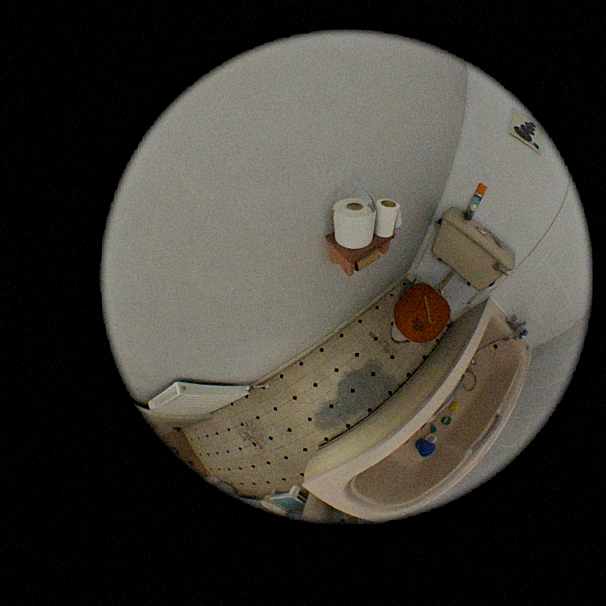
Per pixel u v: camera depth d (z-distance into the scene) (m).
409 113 0.247
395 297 1.424
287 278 0.443
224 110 0.076
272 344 0.661
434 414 0.463
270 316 0.507
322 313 0.793
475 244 0.610
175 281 0.186
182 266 0.188
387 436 0.422
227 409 0.724
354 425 0.764
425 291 0.939
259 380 0.882
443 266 1.087
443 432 0.542
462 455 0.253
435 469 0.275
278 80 0.079
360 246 0.382
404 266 1.267
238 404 0.782
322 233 0.415
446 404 0.464
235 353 0.495
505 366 0.609
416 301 0.897
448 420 0.589
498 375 0.613
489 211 0.566
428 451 0.429
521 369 0.432
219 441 0.467
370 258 0.473
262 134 0.151
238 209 0.220
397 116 0.245
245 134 0.133
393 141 0.311
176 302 0.206
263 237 0.300
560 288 0.236
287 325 0.634
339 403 0.882
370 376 1.007
